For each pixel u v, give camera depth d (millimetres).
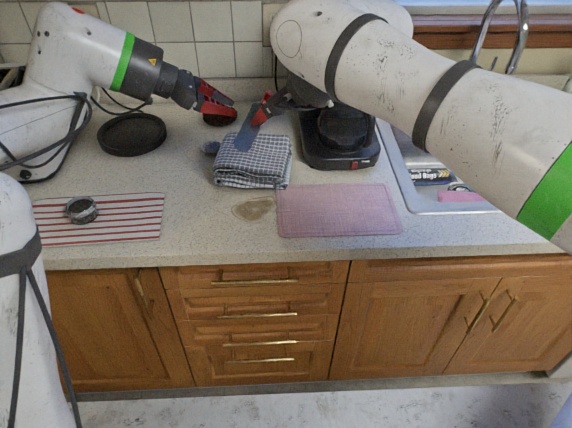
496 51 1263
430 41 1218
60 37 658
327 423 794
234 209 981
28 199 371
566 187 353
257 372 1411
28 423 411
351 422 796
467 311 1195
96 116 1243
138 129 1172
